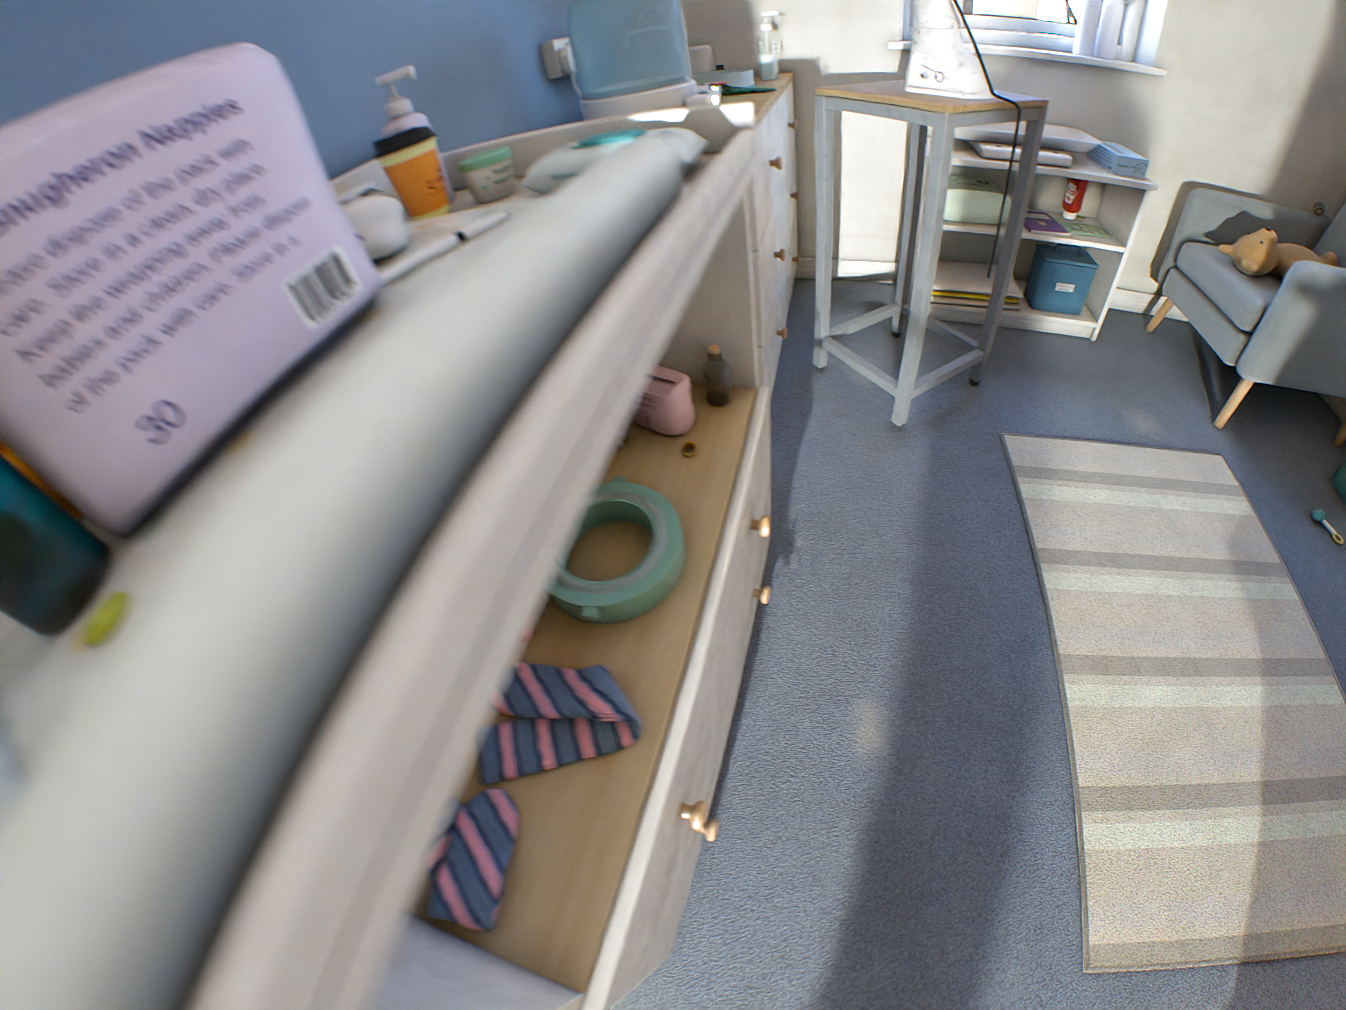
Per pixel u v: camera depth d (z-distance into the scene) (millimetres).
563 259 241
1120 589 939
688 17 1406
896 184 1669
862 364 1402
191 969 80
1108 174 1139
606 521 675
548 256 232
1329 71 747
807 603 1090
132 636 97
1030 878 642
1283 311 850
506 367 207
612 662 543
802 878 732
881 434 1393
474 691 155
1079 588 967
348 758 109
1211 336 1135
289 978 80
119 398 174
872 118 1514
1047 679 863
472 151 618
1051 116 1282
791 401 1545
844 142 1613
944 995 557
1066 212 1440
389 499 154
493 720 514
